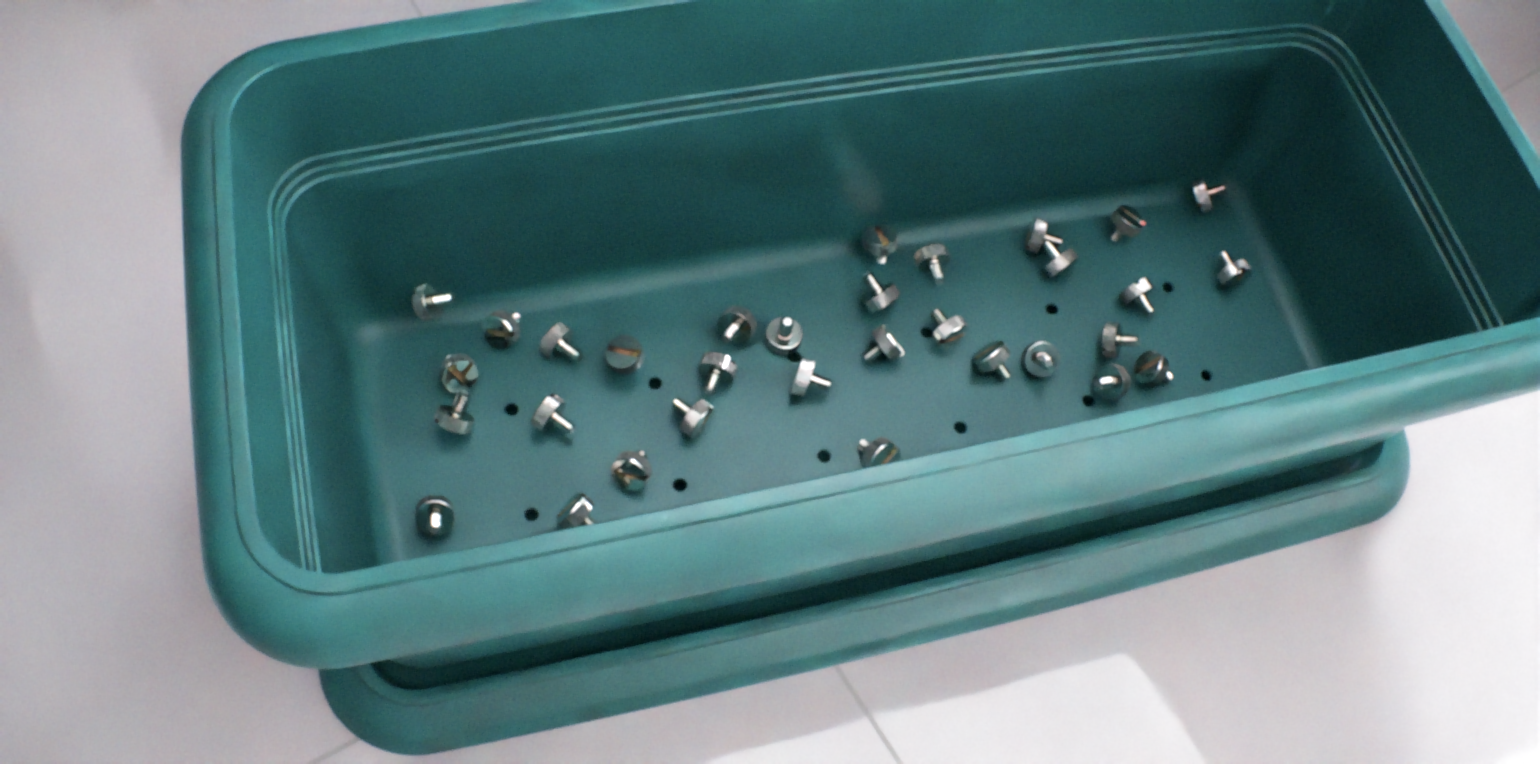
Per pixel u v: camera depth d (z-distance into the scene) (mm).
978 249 595
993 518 375
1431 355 405
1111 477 379
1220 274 594
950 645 516
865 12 468
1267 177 609
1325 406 394
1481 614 546
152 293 549
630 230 544
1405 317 531
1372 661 530
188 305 373
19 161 574
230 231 378
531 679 474
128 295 547
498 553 341
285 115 429
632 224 541
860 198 568
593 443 530
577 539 346
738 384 550
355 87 430
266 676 479
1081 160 588
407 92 440
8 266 547
